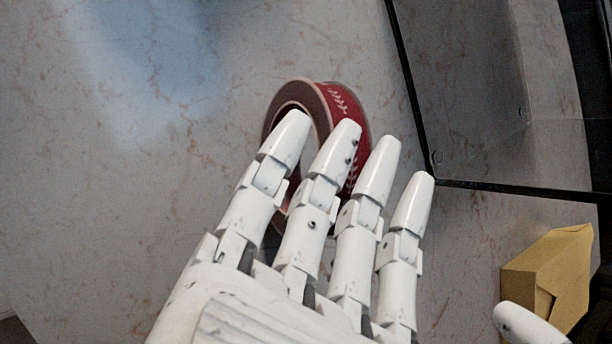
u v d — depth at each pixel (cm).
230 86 27.6
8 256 20.7
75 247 22.9
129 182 24.5
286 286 9.6
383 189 14.9
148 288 25.4
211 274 8.1
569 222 56.9
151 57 24.6
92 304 23.5
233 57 27.5
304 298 10.2
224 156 27.7
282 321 7.7
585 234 47.2
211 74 26.8
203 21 26.2
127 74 23.9
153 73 24.8
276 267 11.0
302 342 7.0
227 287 7.7
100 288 23.8
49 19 21.1
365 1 33.2
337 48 32.0
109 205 23.9
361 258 12.6
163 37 24.9
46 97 21.5
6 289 20.7
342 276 11.9
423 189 15.6
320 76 31.3
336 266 12.5
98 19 22.7
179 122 25.9
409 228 14.6
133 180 24.6
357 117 21.6
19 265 21.1
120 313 24.5
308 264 11.1
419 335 39.5
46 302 22.0
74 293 22.9
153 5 24.4
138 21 24.0
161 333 6.5
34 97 21.1
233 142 28.0
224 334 6.0
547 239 49.9
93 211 23.4
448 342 42.3
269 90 29.1
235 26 27.4
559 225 54.9
